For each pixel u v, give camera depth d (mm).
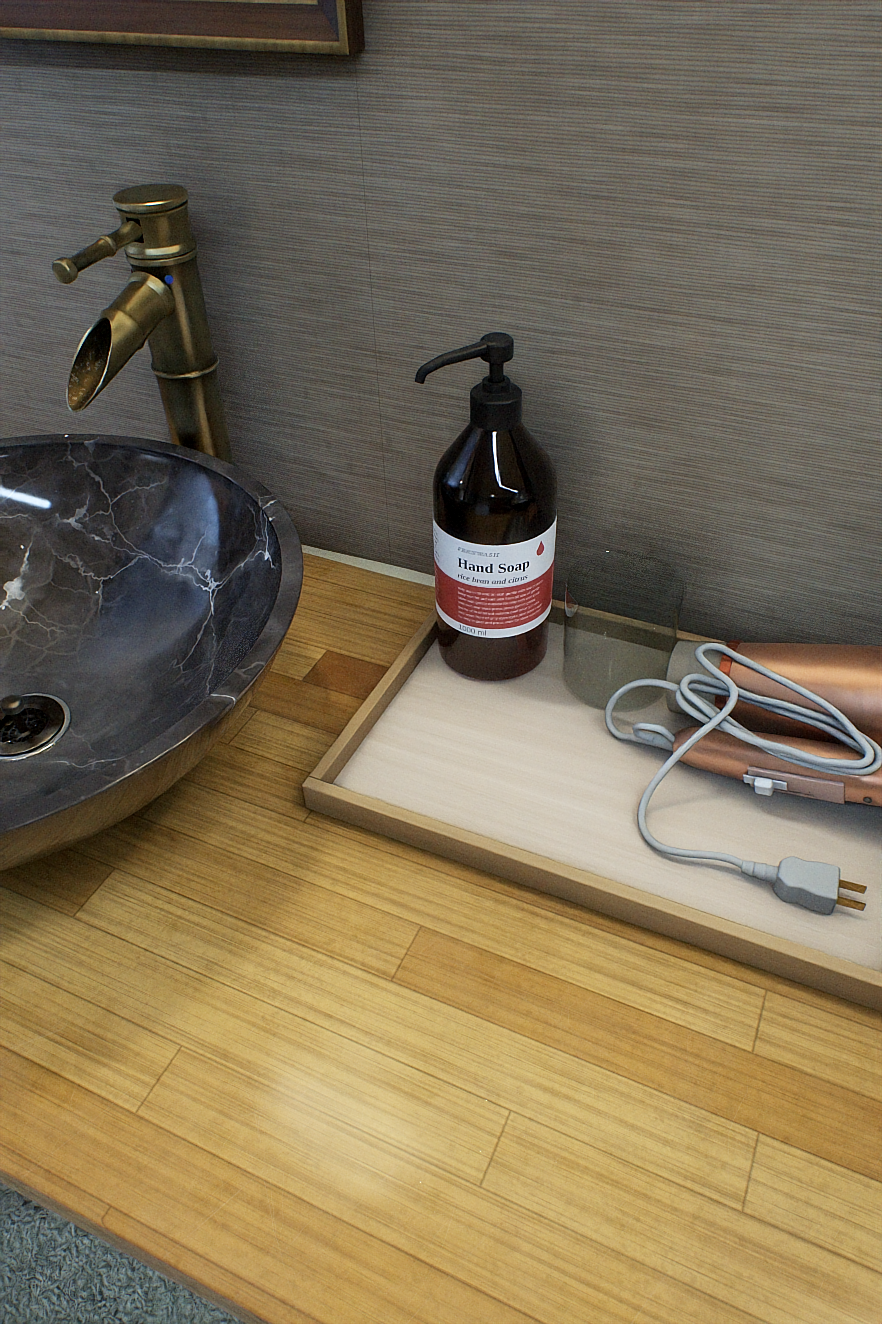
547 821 624
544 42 548
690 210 569
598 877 570
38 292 826
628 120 554
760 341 597
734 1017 525
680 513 694
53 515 758
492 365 604
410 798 642
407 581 837
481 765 663
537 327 654
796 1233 445
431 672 737
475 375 696
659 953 556
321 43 578
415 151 616
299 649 772
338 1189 464
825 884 562
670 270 594
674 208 572
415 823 604
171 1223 455
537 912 579
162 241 653
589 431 685
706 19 509
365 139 625
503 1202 458
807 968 529
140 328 655
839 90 503
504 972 550
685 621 749
